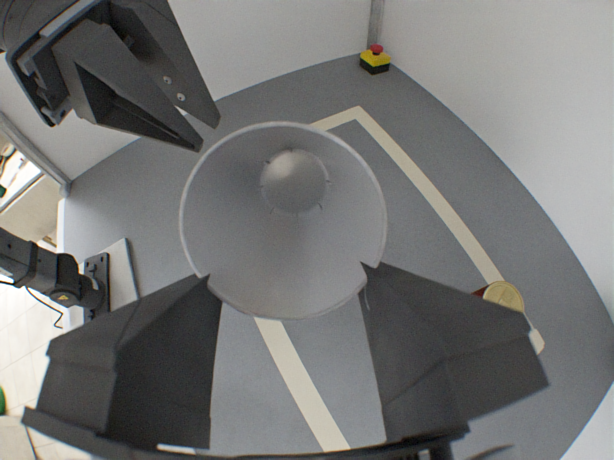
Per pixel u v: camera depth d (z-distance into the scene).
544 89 0.371
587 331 0.366
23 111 0.377
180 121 0.138
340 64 0.757
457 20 0.462
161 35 0.111
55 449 0.849
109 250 0.492
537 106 0.407
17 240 0.245
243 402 0.374
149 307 0.073
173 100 0.155
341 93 0.685
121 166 0.614
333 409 0.365
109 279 0.462
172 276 0.474
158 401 0.057
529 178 0.511
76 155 0.567
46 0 0.069
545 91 0.371
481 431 0.321
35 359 1.114
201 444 0.074
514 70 0.413
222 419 0.360
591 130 0.313
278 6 0.545
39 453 0.804
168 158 0.610
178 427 0.063
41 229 1.005
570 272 0.429
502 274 0.445
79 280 0.392
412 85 0.701
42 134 0.454
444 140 0.598
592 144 0.322
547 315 0.397
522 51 0.369
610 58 0.209
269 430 0.352
